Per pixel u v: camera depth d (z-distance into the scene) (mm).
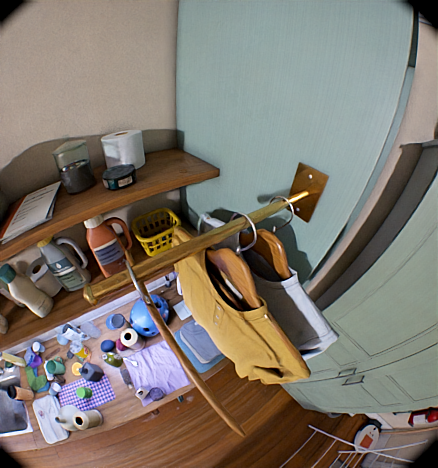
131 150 403
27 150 289
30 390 397
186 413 1046
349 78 136
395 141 436
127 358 715
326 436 767
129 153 404
